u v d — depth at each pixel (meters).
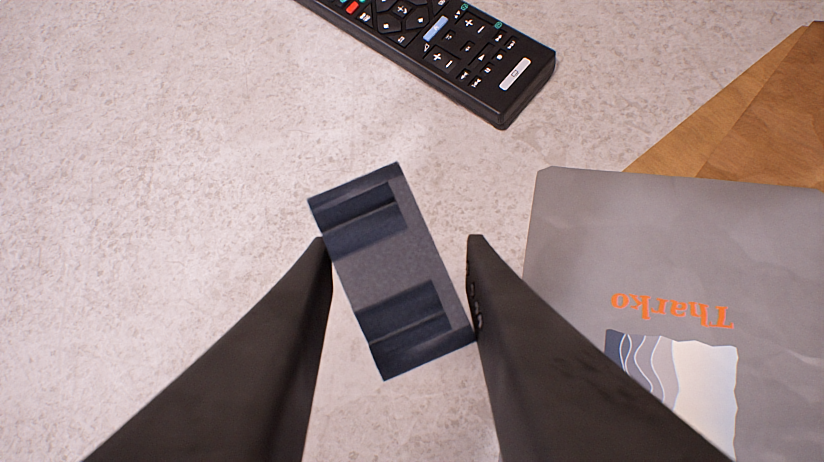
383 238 0.124
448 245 0.314
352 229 0.126
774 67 0.319
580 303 0.290
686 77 0.327
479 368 0.289
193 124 0.369
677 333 0.277
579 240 0.301
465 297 0.302
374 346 0.123
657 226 0.296
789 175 0.296
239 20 0.393
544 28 0.353
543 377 0.086
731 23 0.334
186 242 0.339
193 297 0.326
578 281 0.294
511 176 0.322
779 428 0.257
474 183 0.324
